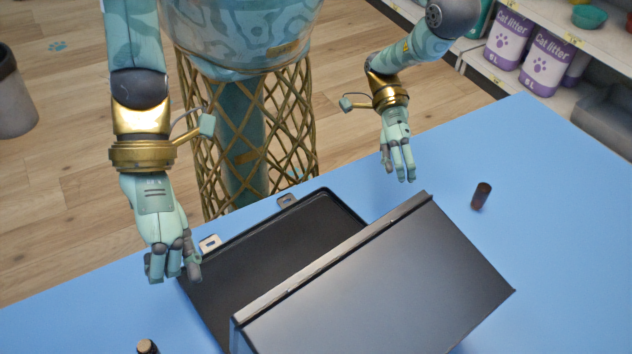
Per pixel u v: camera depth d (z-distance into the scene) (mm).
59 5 2717
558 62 1924
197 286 707
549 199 860
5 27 2533
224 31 661
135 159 429
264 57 715
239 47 687
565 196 867
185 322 673
